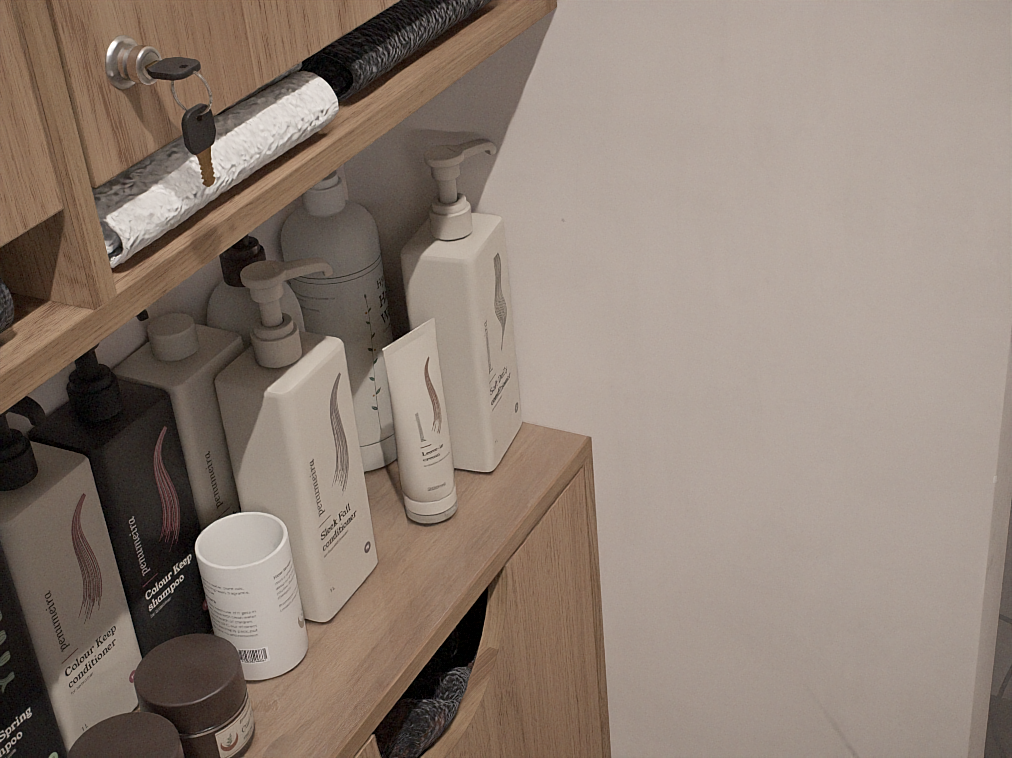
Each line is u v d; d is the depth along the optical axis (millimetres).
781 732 1491
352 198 1403
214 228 872
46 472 1037
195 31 827
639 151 1238
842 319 1229
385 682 1156
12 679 1020
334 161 968
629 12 1180
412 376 1249
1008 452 1272
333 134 974
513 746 1382
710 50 1165
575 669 1485
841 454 1295
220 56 850
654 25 1176
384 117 1011
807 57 1132
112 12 769
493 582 1311
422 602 1232
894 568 1329
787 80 1148
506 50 1248
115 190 829
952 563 1299
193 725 1059
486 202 1335
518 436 1423
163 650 1098
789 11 1120
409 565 1273
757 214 1217
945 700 1377
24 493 1018
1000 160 1104
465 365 1314
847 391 1261
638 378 1354
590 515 1447
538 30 1225
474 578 1252
